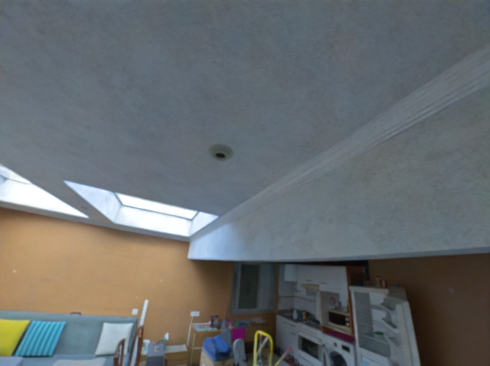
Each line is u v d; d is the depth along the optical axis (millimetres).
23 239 2247
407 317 1451
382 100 434
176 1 281
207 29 324
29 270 2168
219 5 286
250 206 1240
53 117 567
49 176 1100
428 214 360
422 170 391
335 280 2766
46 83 438
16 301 1985
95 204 1824
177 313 2935
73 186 1313
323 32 312
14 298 1985
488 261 1601
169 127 606
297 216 800
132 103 509
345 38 316
